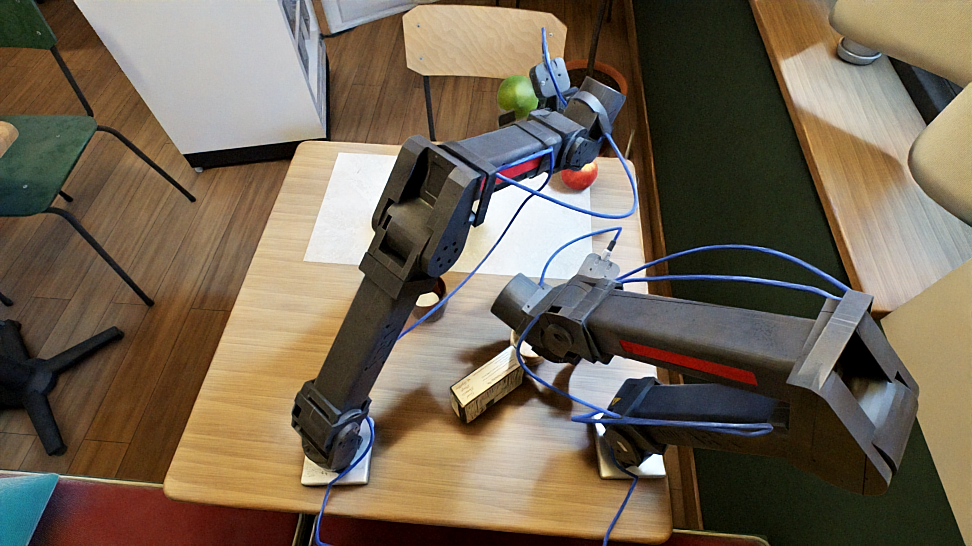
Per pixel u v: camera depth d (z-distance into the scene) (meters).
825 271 0.839
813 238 0.879
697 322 0.415
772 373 0.360
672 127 1.723
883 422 0.348
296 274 0.867
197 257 1.791
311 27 2.121
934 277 0.723
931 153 0.622
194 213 1.898
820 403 0.325
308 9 2.061
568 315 0.492
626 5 2.597
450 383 0.763
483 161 0.478
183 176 1.999
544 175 0.991
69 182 1.981
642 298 0.469
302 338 0.803
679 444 0.535
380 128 2.150
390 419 0.733
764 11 1.086
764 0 1.109
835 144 0.868
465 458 0.704
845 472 0.358
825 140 0.873
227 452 0.708
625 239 0.909
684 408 0.505
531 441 0.717
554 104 0.734
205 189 1.963
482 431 0.724
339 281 0.860
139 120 2.174
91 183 1.978
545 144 0.577
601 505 0.672
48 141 1.472
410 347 0.795
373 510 0.669
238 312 0.828
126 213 1.898
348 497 0.677
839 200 0.800
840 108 0.918
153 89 1.678
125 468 1.407
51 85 2.299
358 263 0.879
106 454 1.427
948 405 0.593
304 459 0.703
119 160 2.046
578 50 2.448
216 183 1.980
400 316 0.548
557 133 0.613
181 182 1.982
